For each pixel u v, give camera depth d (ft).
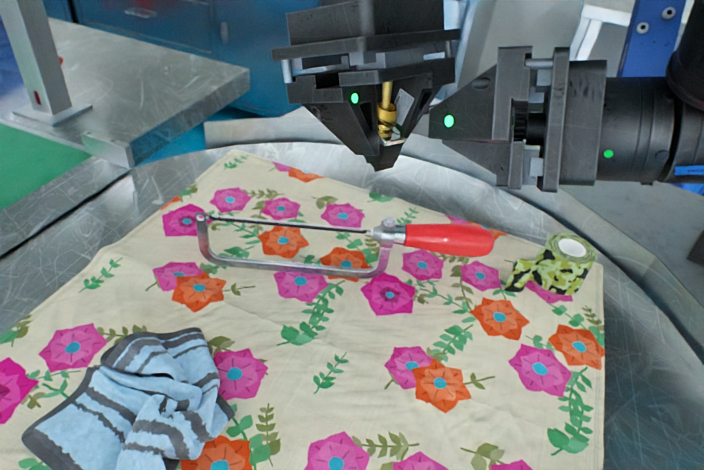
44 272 1.743
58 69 2.446
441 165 2.591
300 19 0.922
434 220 2.192
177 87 2.928
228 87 3.077
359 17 0.841
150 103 2.741
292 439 1.357
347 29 0.864
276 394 1.458
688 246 2.672
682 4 0.840
